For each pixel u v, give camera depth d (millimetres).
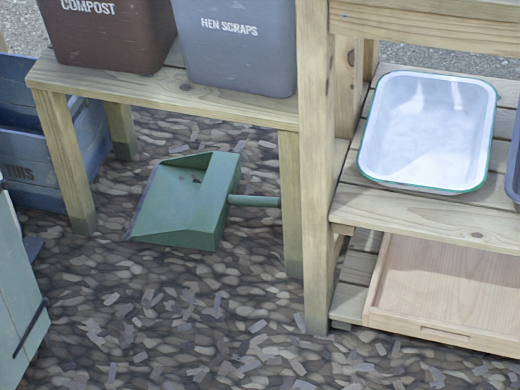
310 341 1914
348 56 1660
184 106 1741
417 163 1730
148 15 1702
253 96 1746
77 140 2135
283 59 1663
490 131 1713
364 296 1890
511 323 1819
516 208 1624
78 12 1721
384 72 1911
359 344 1904
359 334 1920
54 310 2001
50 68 1830
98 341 1938
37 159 2064
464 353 1878
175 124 2374
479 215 1641
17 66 2225
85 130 2166
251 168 2256
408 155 1745
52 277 2062
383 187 1698
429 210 1655
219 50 1693
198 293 2011
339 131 1793
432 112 1820
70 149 1949
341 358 1884
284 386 1846
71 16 1732
